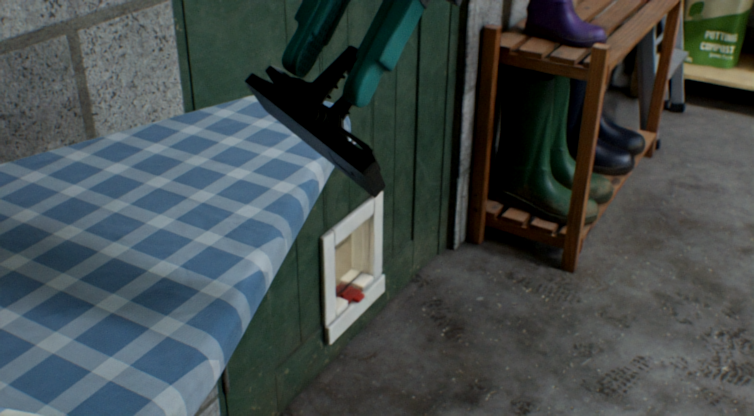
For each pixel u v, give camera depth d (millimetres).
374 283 1847
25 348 485
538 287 2065
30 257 569
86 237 593
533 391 1733
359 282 1822
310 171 694
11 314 513
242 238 596
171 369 471
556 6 1982
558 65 1931
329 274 1656
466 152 2088
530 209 2198
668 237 2288
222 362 502
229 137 746
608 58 1854
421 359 1816
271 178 678
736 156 2750
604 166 2400
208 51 1176
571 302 2012
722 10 3026
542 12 2007
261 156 713
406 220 1956
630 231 2312
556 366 1804
